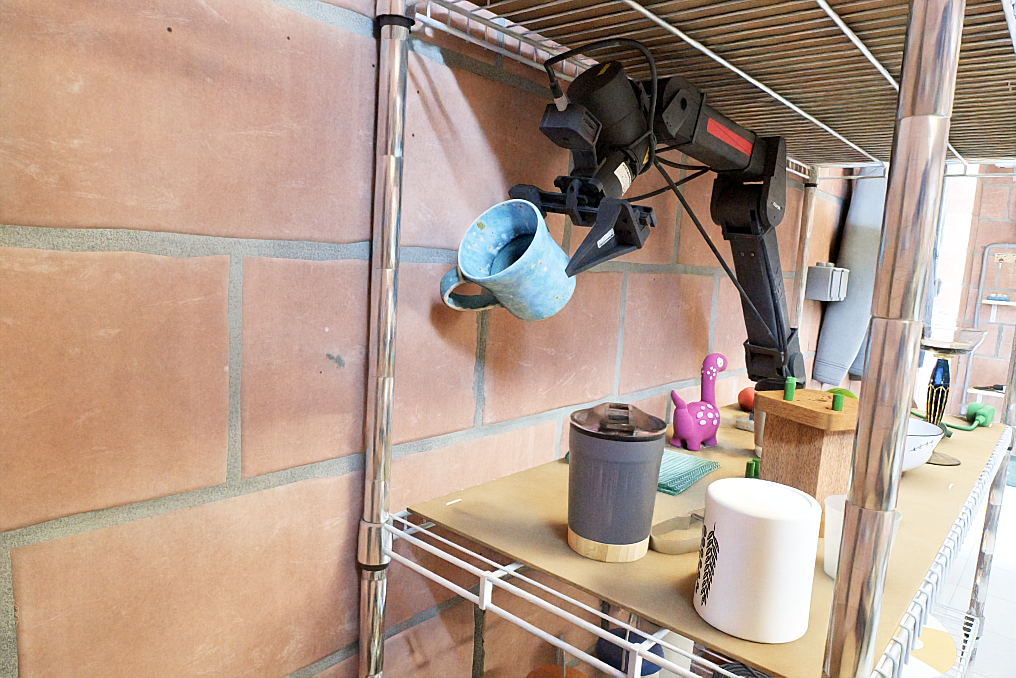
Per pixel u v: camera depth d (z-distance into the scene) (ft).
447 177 2.230
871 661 1.167
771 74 2.629
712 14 2.057
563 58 1.966
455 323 2.352
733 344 4.271
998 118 3.055
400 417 2.215
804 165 4.676
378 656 2.135
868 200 5.373
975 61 2.311
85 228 1.450
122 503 1.577
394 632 2.332
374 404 2.018
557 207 2.299
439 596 2.470
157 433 1.618
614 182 2.232
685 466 2.704
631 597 1.675
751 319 3.291
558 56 1.962
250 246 1.745
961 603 7.612
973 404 4.038
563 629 3.163
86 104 1.414
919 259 1.067
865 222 5.380
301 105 1.795
